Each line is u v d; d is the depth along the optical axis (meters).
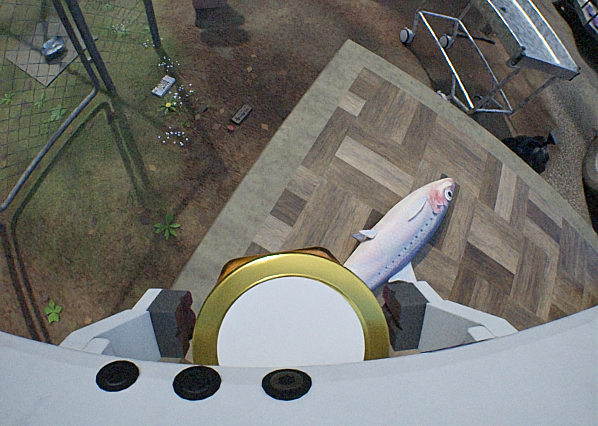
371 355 0.077
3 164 1.151
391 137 0.345
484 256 0.321
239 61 1.610
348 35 1.852
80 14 0.916
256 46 1.669
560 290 0.333
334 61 0.369
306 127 0.328
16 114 1.249
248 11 1.764
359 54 0.383
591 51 3.329
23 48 1.369
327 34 1.815
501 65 2.188
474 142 0.374
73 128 1.298
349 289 0.081
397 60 1.866
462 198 0.340
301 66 1.678
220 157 1.408
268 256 0.082
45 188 1.182
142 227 1.237
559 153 2.010
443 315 0.078
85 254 1.144
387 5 2.085
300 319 0.078
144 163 1.326
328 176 0.313
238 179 1.391
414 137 0.352
